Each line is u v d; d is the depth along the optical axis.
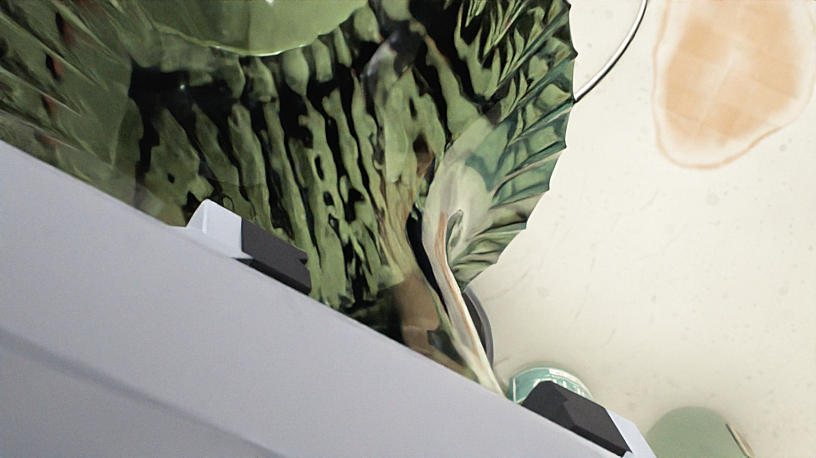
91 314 0.092
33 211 0.103
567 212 0.754
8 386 0.055
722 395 0.771
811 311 0.760
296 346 0.108
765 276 0.757
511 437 0.119
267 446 0.089
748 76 0.736
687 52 0.735
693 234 0.754
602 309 0.764
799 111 0.739
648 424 0.776
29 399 0.055
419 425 0.108
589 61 0.738
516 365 0.772
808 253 0.753
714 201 0.750
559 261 0.760
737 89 0.738
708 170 0.747
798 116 0.739
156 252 0.109
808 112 0.739
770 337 0.763
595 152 0.747
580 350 0.769
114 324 0.093
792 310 0.760
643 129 0.744
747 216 0.751
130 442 0.055
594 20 0.734
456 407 0.117
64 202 0.108
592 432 0.171
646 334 0.766
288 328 0.111
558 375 0.732
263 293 0.115
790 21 0.730
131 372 0.088
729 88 0.738
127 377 0.087
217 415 0.089
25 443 0.052
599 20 0.733
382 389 0.111
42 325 0.087
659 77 0.738
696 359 0.767
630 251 0.757
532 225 0.756
